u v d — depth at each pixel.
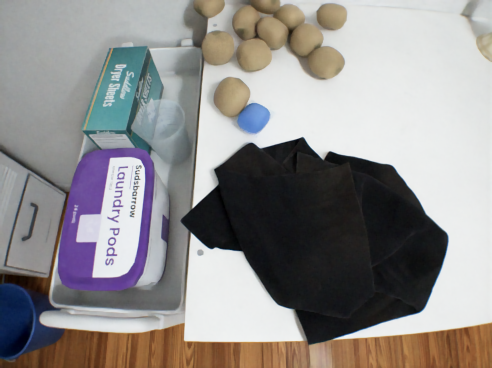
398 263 0.288
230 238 0.312
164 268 0.418
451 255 0.302
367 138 0.365
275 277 0.277
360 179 0.309
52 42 0.547
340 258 0.281
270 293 0.279
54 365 1.010
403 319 0.277
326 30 0.449
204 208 0.329
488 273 0.292
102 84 0.443
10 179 0.922
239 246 0.308
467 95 0.394
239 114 0.362
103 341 1.053
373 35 0.445
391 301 0.281
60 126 0.833
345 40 0.439
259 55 0.382
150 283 0.385
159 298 0.411
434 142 0.361
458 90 0.398
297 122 0.376
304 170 0.337
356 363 1.011
